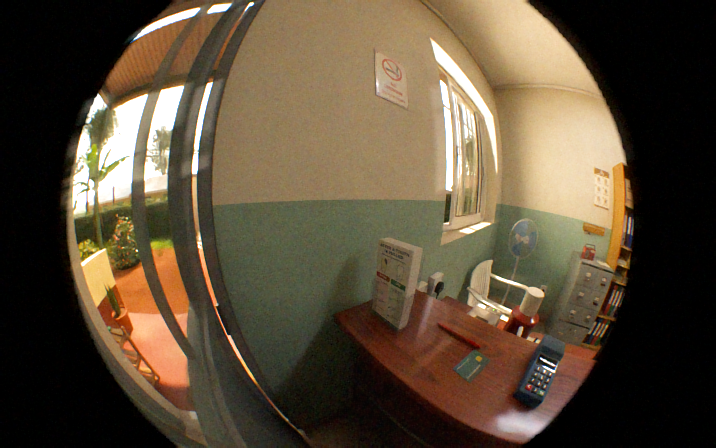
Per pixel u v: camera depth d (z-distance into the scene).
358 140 0.402
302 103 0.309
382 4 0.322
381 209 0.480
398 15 0.378
